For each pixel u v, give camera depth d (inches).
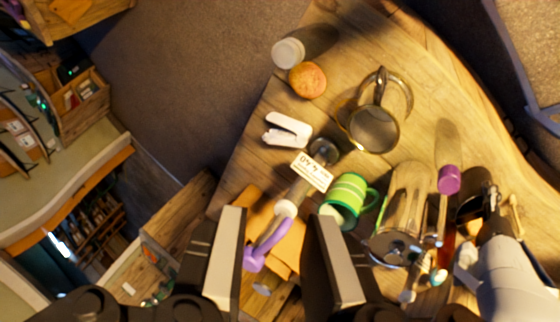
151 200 147.23
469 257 10.28
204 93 79.73
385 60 17.87
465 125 16.88
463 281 10.24
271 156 28.36
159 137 105.43
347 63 19.44
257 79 68.20
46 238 203.93
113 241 257.39
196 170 103.99
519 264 8.05
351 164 24.15
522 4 29.48
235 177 33.22
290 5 53.45
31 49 91.67
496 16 28.59
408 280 19.34
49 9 44.11
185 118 90.41
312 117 23.52
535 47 31.15
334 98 21.55
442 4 36.93
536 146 38.12
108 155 108.60
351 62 19.25
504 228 9.82
